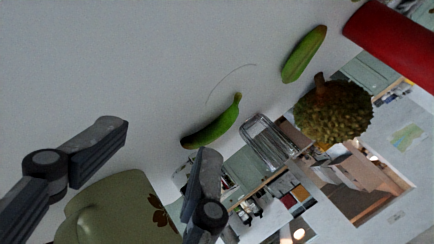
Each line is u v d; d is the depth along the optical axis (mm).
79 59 109
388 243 2691
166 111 198
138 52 127
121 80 136
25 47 90
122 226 203
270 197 3253
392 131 2936
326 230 2931
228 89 241
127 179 236
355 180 4220
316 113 432
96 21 99
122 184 229
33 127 124
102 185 221
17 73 96
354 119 402
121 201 217
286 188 2885
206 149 101
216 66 189
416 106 2910
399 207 2734
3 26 81
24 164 62
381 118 3012
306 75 391
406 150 2839
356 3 268
